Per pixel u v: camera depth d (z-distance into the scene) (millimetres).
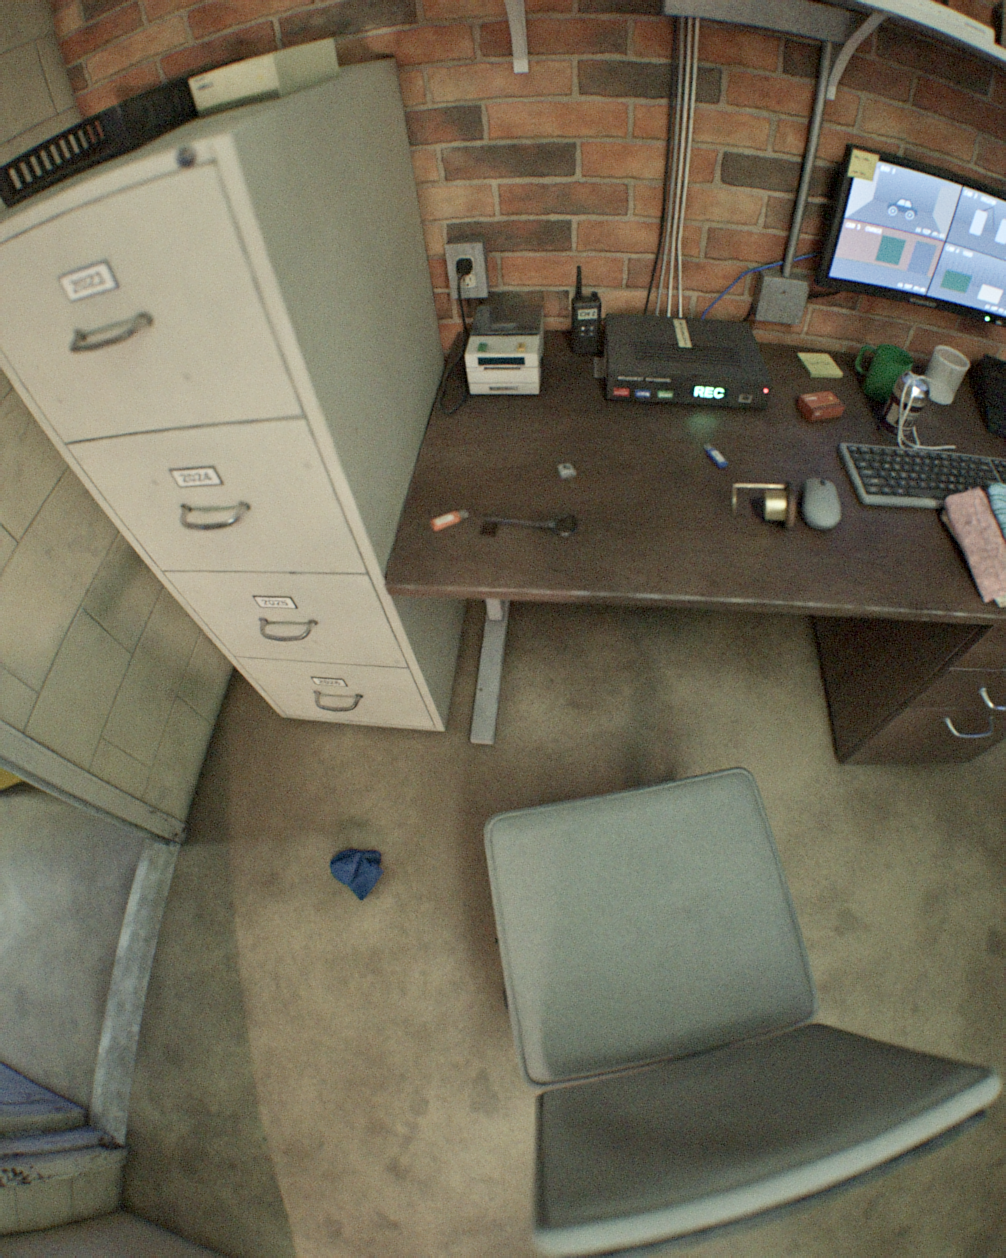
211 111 510
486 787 1406
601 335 1144
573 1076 701
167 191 418
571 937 793
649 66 691
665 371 961
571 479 905
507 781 1411
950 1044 950
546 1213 332
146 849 1345
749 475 896
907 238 788
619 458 930
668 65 684
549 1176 397
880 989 1056
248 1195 885
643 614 1642
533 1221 322
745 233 926
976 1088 309
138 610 1204
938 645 938
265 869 1317
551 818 904
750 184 842
